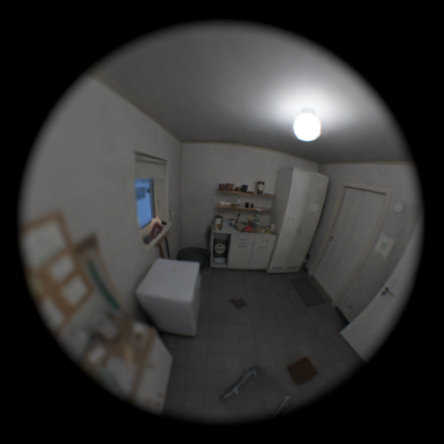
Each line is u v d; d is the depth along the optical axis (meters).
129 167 0.859
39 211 0.235
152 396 0.349
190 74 0.476
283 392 0.557
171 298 0.904
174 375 0.729
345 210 1.642
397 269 0.565
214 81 0.549
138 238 1.112
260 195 2.221
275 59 0.311
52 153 0.246
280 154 2.133
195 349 1.046
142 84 0.495
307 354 0.899
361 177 1.229
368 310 0.765
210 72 0.464
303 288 1.989
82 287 0.441
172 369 0.785
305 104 0.612
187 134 1.694
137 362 0.392
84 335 0.326
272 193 2.416
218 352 1.036
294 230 2.064
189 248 2.794
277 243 2.163
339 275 1.613
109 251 0.715
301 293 1.878
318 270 2.173
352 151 1.054
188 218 2.599
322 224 2.149
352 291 1.225
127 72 0.352
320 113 0.649
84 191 0.480
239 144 2.074
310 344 1.012
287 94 0.567
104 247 0.667
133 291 0.977
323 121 0.740
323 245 2.058
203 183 2.347
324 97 0.462
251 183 2.350
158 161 1.360
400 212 0.672
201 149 2.116
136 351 0.449
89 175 0.495
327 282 1.855
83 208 0.487
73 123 0.294
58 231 0.331
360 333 0.747
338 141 0.980
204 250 2.785
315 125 0.653
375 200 1.064
